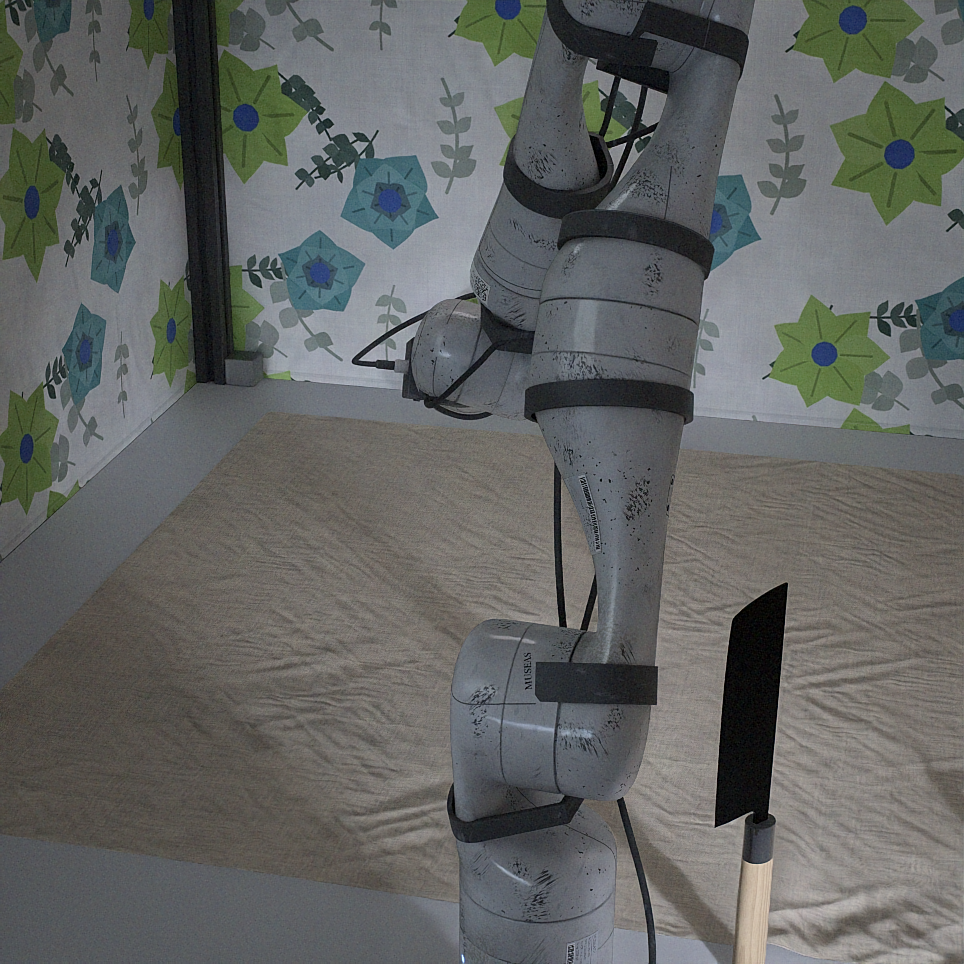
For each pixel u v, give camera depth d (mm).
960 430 2162
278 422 2204
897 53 2009
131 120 2059
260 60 2183
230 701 1591
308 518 1946
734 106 2073
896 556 1865
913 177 2058
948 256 2084
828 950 1277
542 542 1893
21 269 1832
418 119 2166
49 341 1910
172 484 2031
